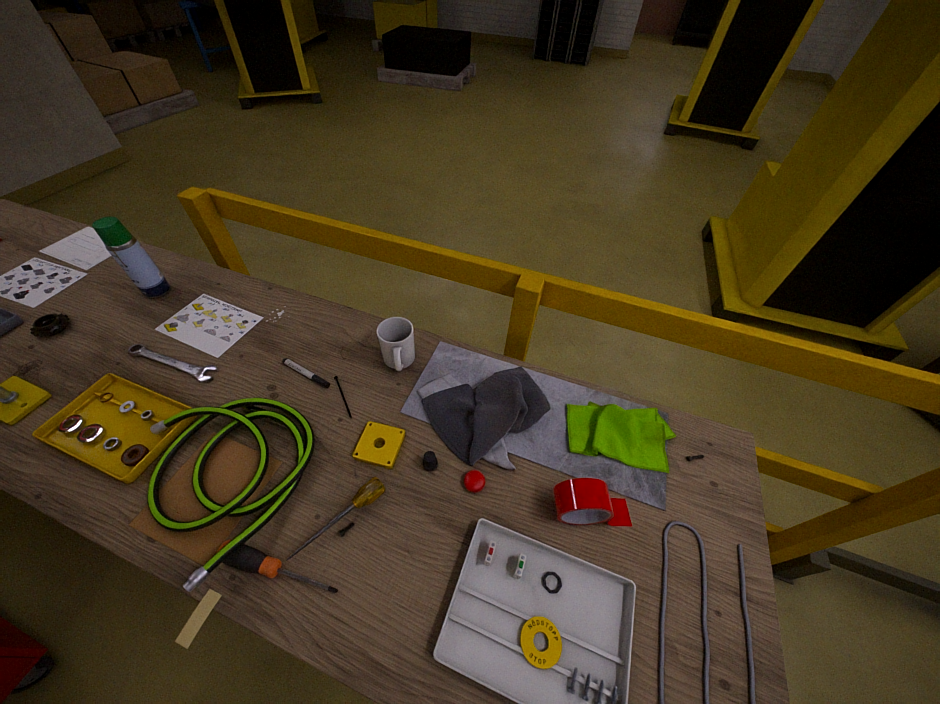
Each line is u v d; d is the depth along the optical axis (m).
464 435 0.737
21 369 0.830
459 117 4.342
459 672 0.503
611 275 2.518
